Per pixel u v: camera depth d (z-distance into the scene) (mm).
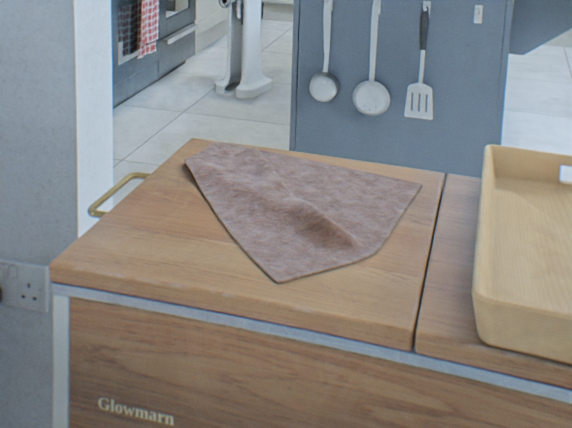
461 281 843
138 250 885
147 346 844
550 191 1059
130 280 832
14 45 1334
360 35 2253
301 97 2342
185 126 3477
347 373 784
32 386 1460
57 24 1304
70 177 1355
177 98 3856
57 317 869
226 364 821
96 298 851
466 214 995
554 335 714
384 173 1108
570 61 4782
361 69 2272
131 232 924
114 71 3526
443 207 1011
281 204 974
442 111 2230
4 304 1432
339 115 2319
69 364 879
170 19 4072
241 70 4089
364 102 2250
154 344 841
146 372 851
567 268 869
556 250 906
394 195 1034
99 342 860
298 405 806
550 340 717
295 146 2388
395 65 2242
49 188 1371
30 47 1326
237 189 1021
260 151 1166
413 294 815
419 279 843
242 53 4062
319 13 2275
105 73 1409
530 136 3495
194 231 929
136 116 3590
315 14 2279
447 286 832
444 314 784
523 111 3827
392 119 2276
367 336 768
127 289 835
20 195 1390
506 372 736
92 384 873
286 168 1107
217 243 903
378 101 2238
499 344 734
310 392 800
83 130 1353
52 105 1337
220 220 957
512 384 738
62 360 878
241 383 820
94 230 928
